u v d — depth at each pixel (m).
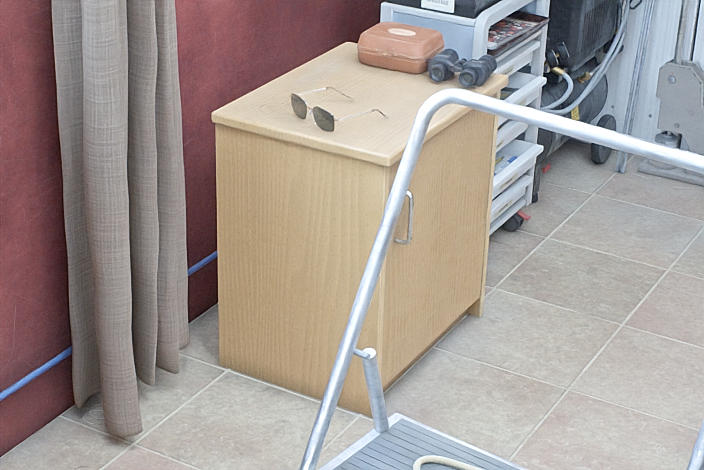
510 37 3.077
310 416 2.705
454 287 2.898
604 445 2.645
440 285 2.830
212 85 2.864
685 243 3.422
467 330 3.016
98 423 2.664
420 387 2.808
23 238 2.464
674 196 3.667
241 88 2.962
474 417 2.717
